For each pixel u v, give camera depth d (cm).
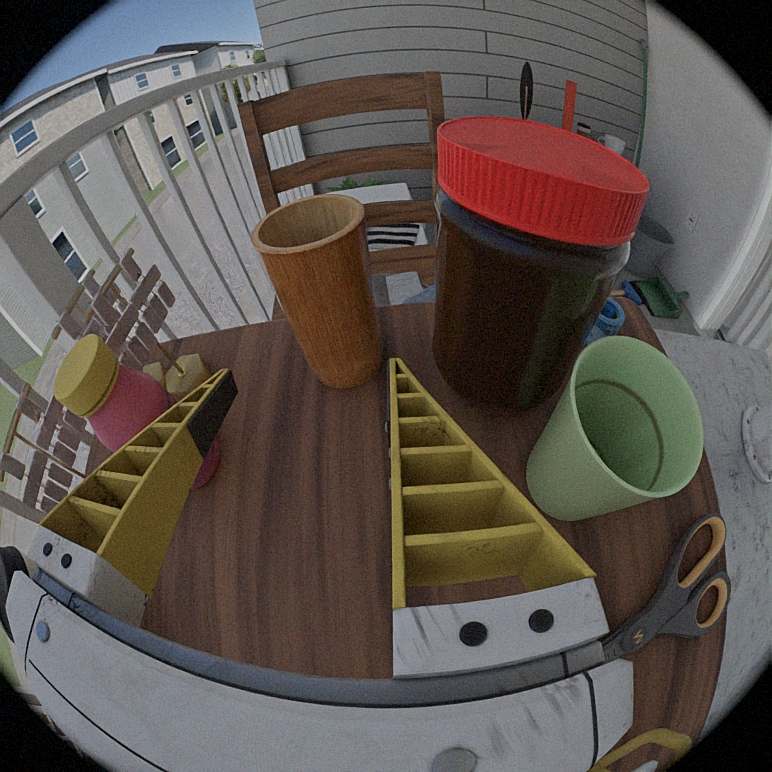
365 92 45.0
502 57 82.5
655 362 11.2
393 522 6.1
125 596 5.1
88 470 20.0
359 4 61.1
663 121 74.4
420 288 62.3
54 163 14.2
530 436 18.6
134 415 12.7
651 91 67.9
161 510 7.6
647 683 8.4
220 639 13.6
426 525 7.5
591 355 11.8
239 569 16.0
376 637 13.7
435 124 48.8
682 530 13.5
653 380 11.7
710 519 12.2
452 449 8.0
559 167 7.3
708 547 12.1
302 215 15.6
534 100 100.4
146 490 7.1
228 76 46.5
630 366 12.3
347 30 73.8
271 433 20.5
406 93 44.9
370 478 18.4
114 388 11.7
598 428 16.3
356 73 94.5
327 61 87.6
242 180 70.7
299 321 16.4
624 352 11.9
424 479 8.4
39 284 17.6
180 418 10.7
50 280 19.1
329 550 16.4
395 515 6.3
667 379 11.0
